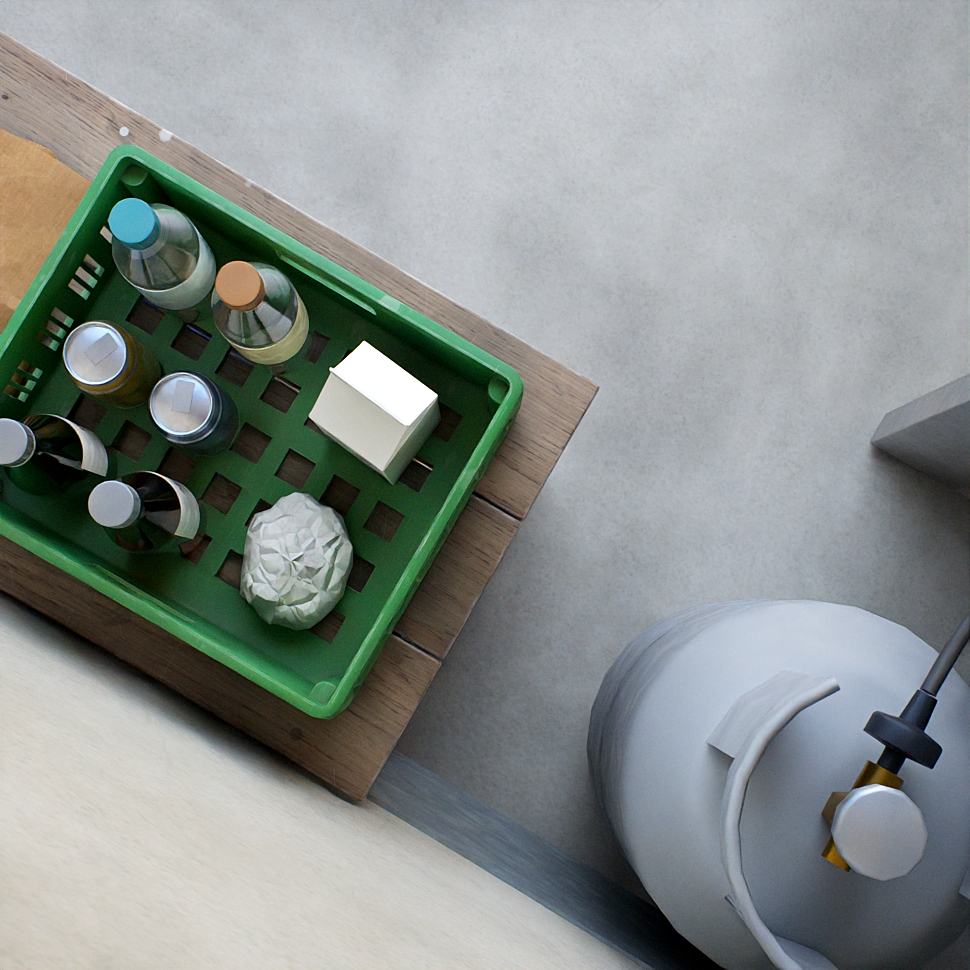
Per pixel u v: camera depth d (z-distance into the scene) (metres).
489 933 1.083
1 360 1.153
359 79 1.809
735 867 0.987
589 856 1.747
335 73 1.810
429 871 1.176
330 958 0.791
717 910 1.167
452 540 1.271
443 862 1.249
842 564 1.769
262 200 1.291
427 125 1.805
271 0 1.816
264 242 1.184
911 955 1.175
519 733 1.756
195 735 1.166
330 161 1.803
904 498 1.774
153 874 0.756
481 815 1.632
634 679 1.377
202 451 1.224
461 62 1.810
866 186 1.799
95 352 1.159
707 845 1.154
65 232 1.157
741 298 1.791
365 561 1.270
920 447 1.666
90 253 1.204
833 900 1.139
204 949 0.690
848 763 1.136
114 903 0.681
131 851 0.773
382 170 1.802
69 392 1.268
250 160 1.803
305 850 0.998
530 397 1.279
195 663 1.265
